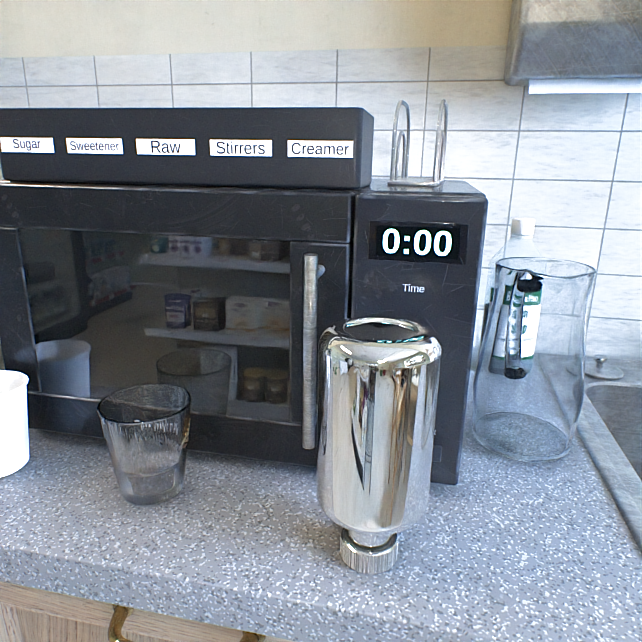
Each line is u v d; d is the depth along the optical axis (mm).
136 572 420
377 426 357
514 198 874
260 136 481
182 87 939
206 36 905
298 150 478
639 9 653
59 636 528
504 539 461
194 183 506
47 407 589
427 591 404
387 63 857
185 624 480
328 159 475
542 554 444
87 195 504
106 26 937
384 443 361
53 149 524
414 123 874
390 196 446
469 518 487
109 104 977
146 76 947
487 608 389
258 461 573
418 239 449
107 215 506
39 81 993
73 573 435
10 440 531
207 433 553
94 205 506
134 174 515
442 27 826
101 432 583
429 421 374
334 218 460
